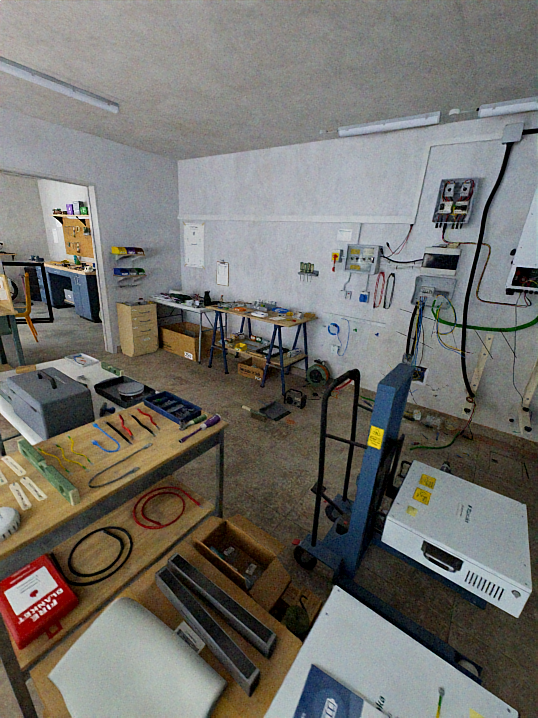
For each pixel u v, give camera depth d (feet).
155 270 14.718
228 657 2.796
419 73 6.084
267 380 12.414
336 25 4.931
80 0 4.768
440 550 3.635
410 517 3.942
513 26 4.699
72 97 8.248
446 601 4.899
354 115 8.180
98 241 12.506
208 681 2.627
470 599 4.838
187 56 6.042
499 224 8.147
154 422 4.446
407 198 9.229
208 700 2.529
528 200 7.713
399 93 6.897
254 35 5.300
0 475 3.342
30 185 22.448
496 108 7.026
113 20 5.164
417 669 2.486
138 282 14.183
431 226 9.045
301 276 11.923
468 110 7.474
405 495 4.296
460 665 3.944
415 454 8.446
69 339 15.565
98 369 6.601
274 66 6.181
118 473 3.495
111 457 3.737
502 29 4.776
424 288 9.344
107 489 3.266
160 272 14.958
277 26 5.043
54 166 10.653
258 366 13.387
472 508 4.150
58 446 3.839
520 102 6.777
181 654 2.780
